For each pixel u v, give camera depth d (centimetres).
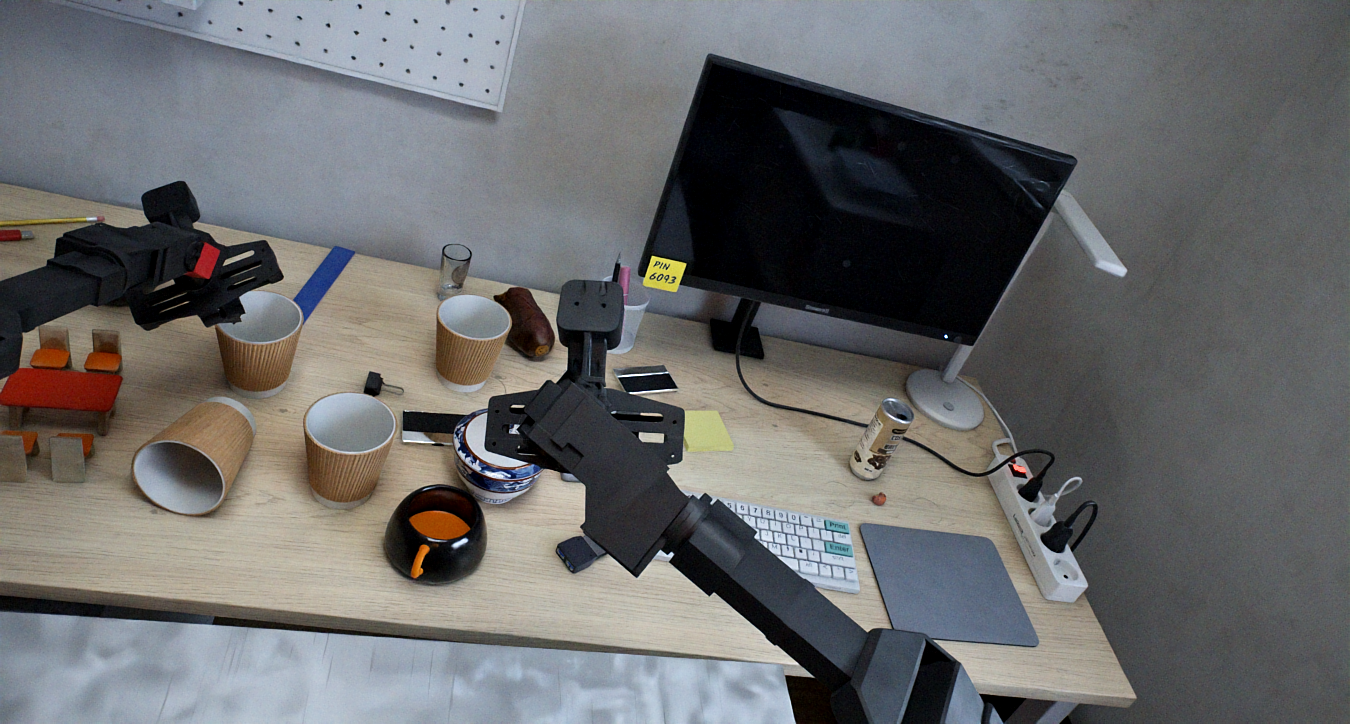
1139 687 157.9
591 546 116.5
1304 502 135.4
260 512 106.6
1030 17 139.6
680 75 140.1
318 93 136.5
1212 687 144.2
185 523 102.5
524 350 140.3
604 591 113.0
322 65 131.1
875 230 129.7
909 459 152.5
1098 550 173.5
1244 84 149.7
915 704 58.7
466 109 140.2
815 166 123.1
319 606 99.7
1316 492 133.9
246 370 115.1
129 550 98.0
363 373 129.3
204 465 108.8
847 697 55.9
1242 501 145.5
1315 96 146.9
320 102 137.3
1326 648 128.2
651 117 143.8
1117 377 177.6
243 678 87.4
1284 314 144.7
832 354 170.0
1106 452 176.5
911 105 146.6
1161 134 153.9
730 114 117.7
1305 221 144.2
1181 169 158.5
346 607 100.6
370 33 129.3
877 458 141.3
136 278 82.4
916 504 144.0
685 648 110.1
